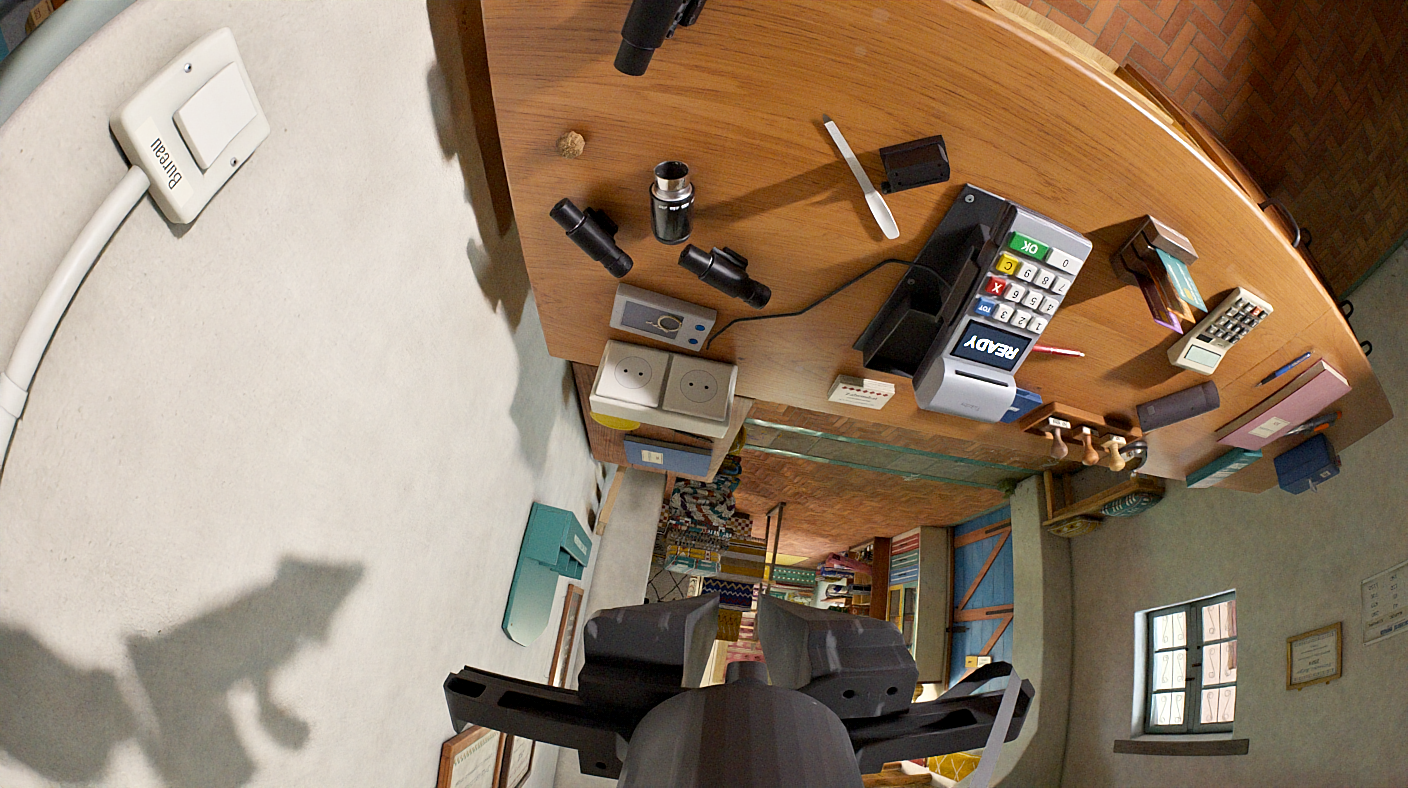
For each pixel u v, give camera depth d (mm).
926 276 461
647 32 250
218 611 173
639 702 104
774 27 275
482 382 634
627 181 420
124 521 105
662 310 561
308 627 274
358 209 293
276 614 235
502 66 316
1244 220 269
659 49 300
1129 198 313
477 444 651
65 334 67
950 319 370
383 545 409
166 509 140
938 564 4543
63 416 68
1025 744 2151
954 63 268
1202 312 392
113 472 101
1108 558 2488
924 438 2866
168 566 135
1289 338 360
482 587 734
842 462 3391
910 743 95
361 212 297
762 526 5543
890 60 280
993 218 378
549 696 110
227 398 193
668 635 118
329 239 269
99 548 84
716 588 4247
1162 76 744
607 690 105
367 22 216
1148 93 646
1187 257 310
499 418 727
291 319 247
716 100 335
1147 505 2137
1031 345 369
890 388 658
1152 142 259
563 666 1712
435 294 454
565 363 1091
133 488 115
